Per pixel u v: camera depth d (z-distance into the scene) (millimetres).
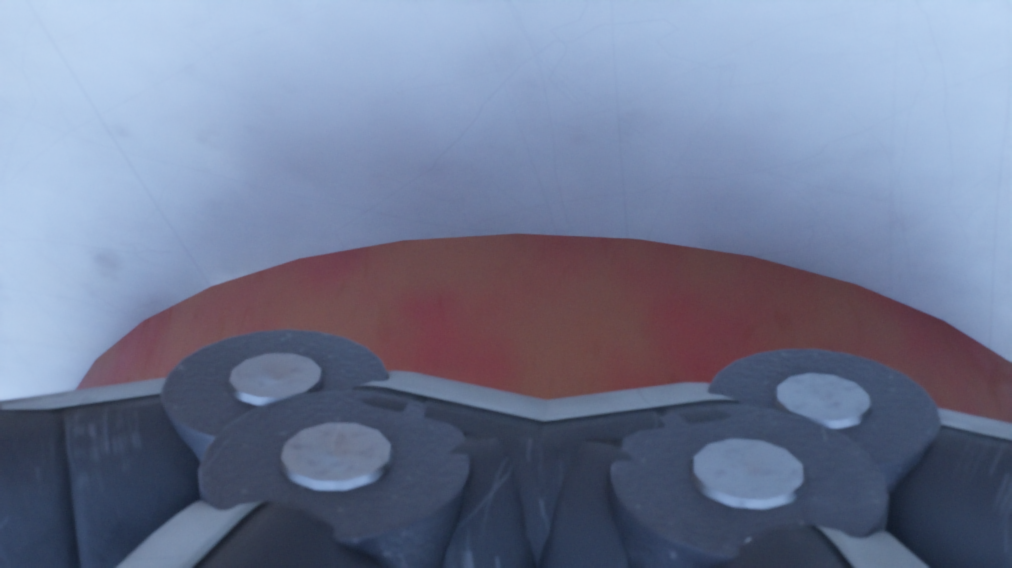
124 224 268
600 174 248
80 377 315
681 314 255
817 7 213
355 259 268
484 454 97
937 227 254
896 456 98
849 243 259
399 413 101
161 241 272
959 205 249
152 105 241
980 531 96
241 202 261
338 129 243
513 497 95
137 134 247
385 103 237
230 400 104
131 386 108
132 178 257
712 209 254
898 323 270
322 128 243
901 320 271
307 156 249
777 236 259
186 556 87
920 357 269
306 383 105
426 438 99
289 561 86
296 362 108
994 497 97
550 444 98
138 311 292
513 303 255
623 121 237
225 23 224
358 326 260
